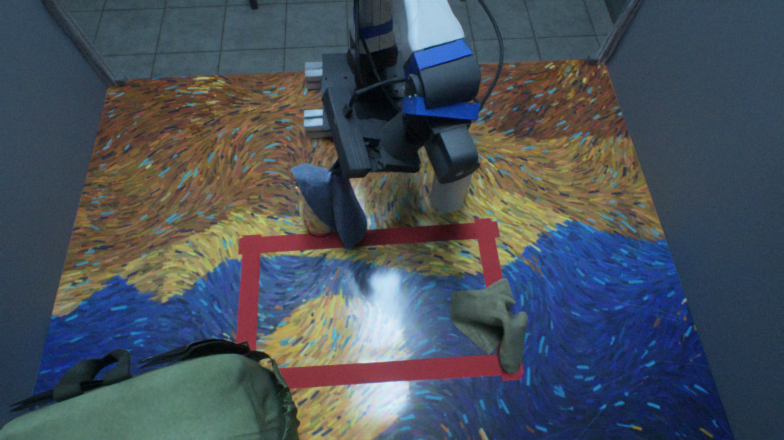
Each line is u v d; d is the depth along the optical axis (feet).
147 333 2.536
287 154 3.040
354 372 2.460
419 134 2.022
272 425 1.892
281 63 7.102
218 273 2.687
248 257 2.729
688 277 2.622
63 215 2.715
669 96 2.699
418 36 1.686
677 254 2.706
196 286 2.652
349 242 2.677
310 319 2.578
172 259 2.720
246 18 7.502
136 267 2.697
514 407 2.395
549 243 2.789
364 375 2.454
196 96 3.236
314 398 2.403
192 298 2.622
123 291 2.635
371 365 2.476
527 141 3.104
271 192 2.918
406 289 2.658
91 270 2.686
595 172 3.006
